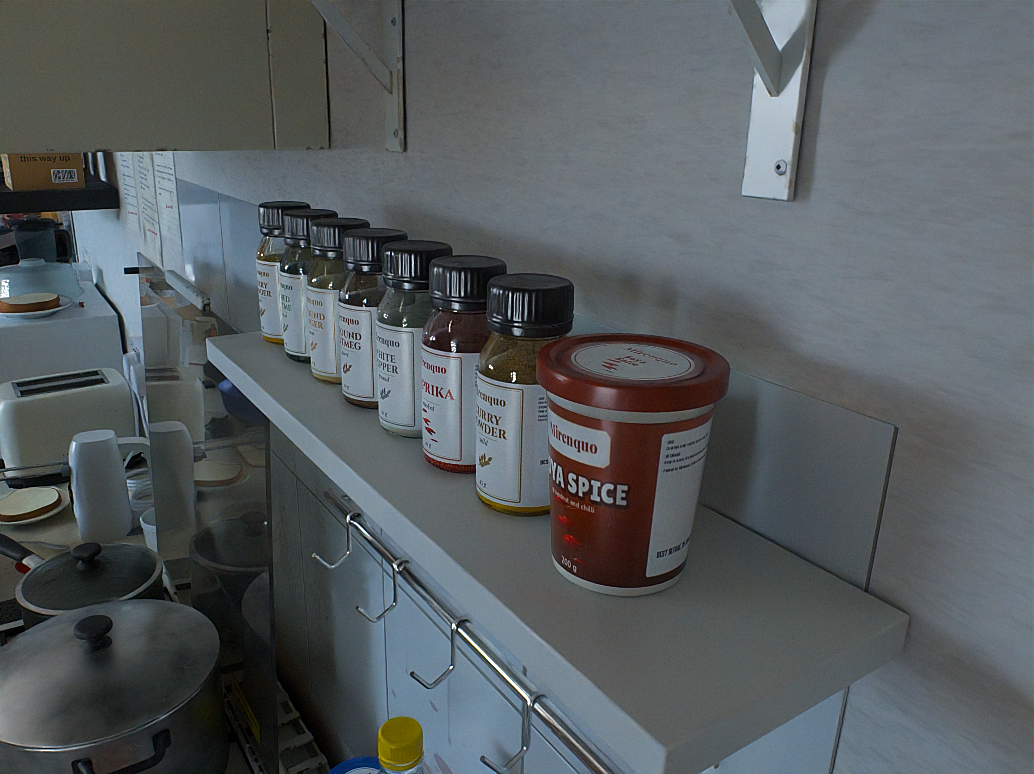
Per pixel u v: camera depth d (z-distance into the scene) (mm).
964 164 268
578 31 416
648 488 296
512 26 462
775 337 344
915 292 289
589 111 419
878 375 307
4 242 2567
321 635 960
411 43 561
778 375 346
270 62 656
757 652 285
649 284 403
